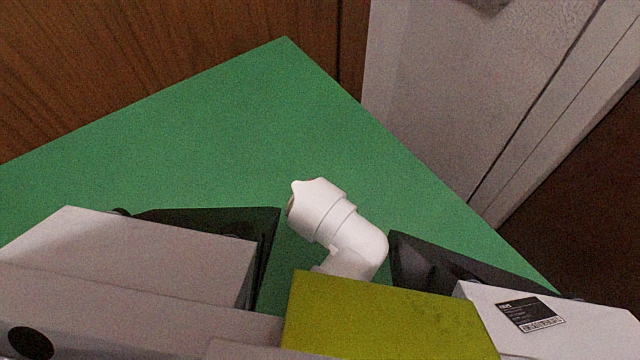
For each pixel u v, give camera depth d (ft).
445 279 0.273
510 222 3.192
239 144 1.200
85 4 1.272
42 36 1.259
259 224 0.331
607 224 2.367
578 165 2.335
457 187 3.036
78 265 0.192
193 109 1.295
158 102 1.321
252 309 0.326
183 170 1.147
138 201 1.087
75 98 1.490
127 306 0.170
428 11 2.317
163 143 1.211
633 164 2.025
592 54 1.583
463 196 3.029
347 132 1.216
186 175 1.136
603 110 1.790
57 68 1.365
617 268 2.469
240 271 0.215
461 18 2.130
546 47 1.785
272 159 1.162
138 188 1.113
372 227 0.429
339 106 1.284
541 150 2.084
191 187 1.110
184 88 1.358
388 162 1.143
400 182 1.101
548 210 2.748
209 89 1.351
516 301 0.240
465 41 2.193
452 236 0.998
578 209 2.507
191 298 0.188
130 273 0.195
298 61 1.426
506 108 2.192
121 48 1.462
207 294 0.193
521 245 3.221
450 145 2.832
